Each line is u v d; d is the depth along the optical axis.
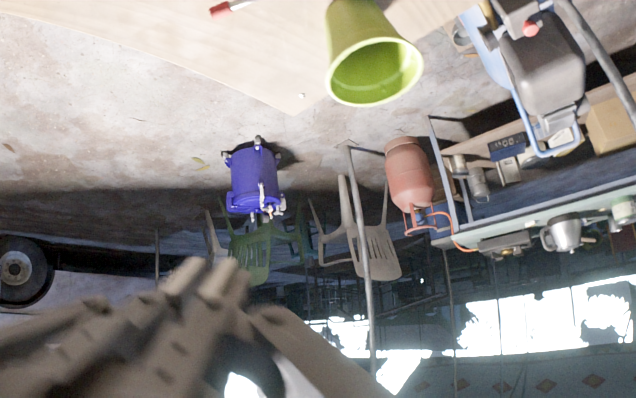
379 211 3.155
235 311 0.098
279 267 6.514
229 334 0.087
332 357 0.063
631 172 1.482
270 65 0.348
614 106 0.656
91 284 4.264
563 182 1.993
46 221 3.442
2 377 0.057
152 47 0.324
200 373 0.060
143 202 2.969
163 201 2.952
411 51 0.221
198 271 0.126
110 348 0.074
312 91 0.388
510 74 0.467
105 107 1.603
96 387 0.065
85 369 0.066
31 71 1.290
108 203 2.973
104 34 0.301
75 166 2.238
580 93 0.359
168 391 0.054
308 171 2.329
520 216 1.062
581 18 0.492
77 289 4.155
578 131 0.506
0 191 2.589
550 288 5.315
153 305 0.098
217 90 1.489
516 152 1.193
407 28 0.261
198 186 2.633
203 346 0.066
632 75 0.516
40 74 1.317
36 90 1.422
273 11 0.271
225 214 2.772
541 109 0.448
